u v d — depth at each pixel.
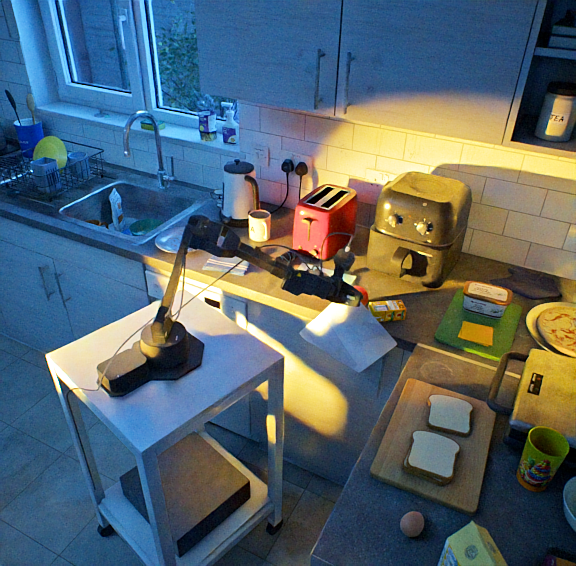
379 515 1.087
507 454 1.225
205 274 1.811
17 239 2.259
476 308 1.640
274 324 1.805
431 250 1.666
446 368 1.459
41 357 2.773
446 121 1.483
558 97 1.387
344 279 1.808
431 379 1.422
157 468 1.298
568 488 1.092
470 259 1.950
